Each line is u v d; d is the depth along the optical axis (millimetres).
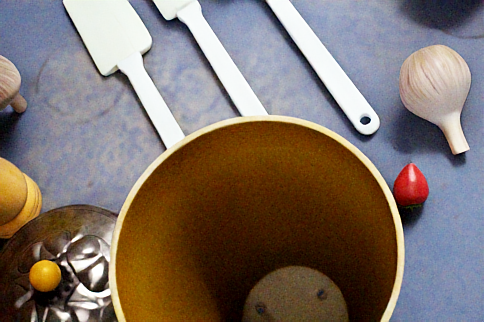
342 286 524
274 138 434
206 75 626
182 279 477
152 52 645
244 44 630
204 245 491
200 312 492
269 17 635
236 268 523
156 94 617
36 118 642
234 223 498
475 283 519
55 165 621
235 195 479
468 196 543
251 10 642
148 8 664
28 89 656
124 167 608
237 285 530
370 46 606
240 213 494
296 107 598
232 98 602
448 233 536
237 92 603
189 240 477
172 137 600
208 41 626
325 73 594
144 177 419
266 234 516
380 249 438
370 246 456
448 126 547
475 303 514
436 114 544
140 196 421
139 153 610
